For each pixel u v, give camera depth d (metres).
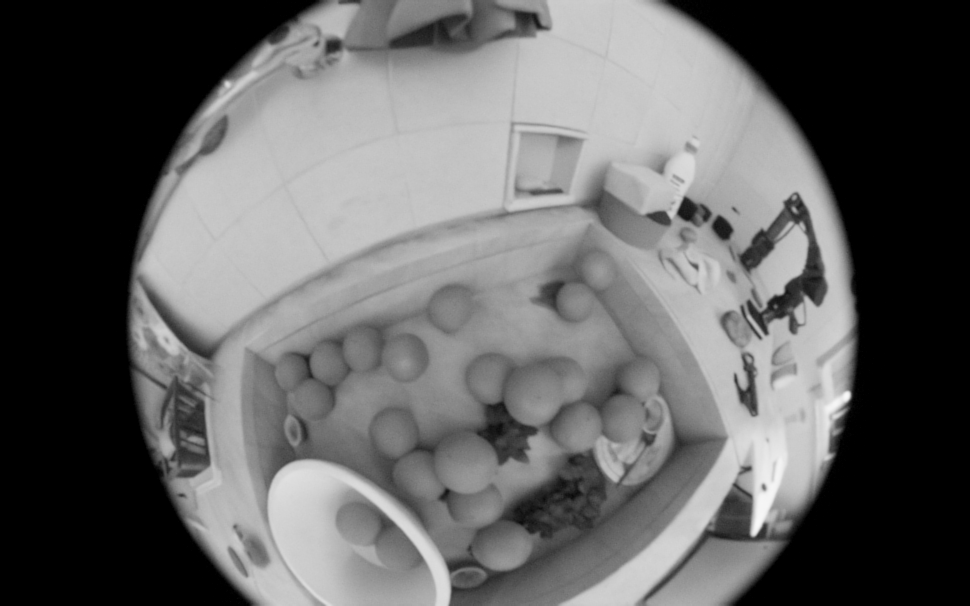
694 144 0.182
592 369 0.355
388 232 0.280
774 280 0.347
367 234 0.263
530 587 0.130
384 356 0.280
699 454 0.201
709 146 0.265
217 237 0.094
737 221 0.466
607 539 0.170
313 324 0.269
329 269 0.277
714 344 0.244
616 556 0.126
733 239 0.492
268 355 0.249
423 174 0.229
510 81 0.144
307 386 0.245
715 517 0.475
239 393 0.159
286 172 0.121
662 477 0.230
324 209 0.194
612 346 0.379
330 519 0.180
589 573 0.118
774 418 0.271
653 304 0.295
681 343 0.257
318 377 0.264
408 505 0.228
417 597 0.103
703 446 0.209
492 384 0.270
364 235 0.262
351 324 0.318
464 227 0.319
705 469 0.158
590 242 0.387
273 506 0.100
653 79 0.118
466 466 0.188
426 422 0.302
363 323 0.332
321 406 0.250
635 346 0.364
